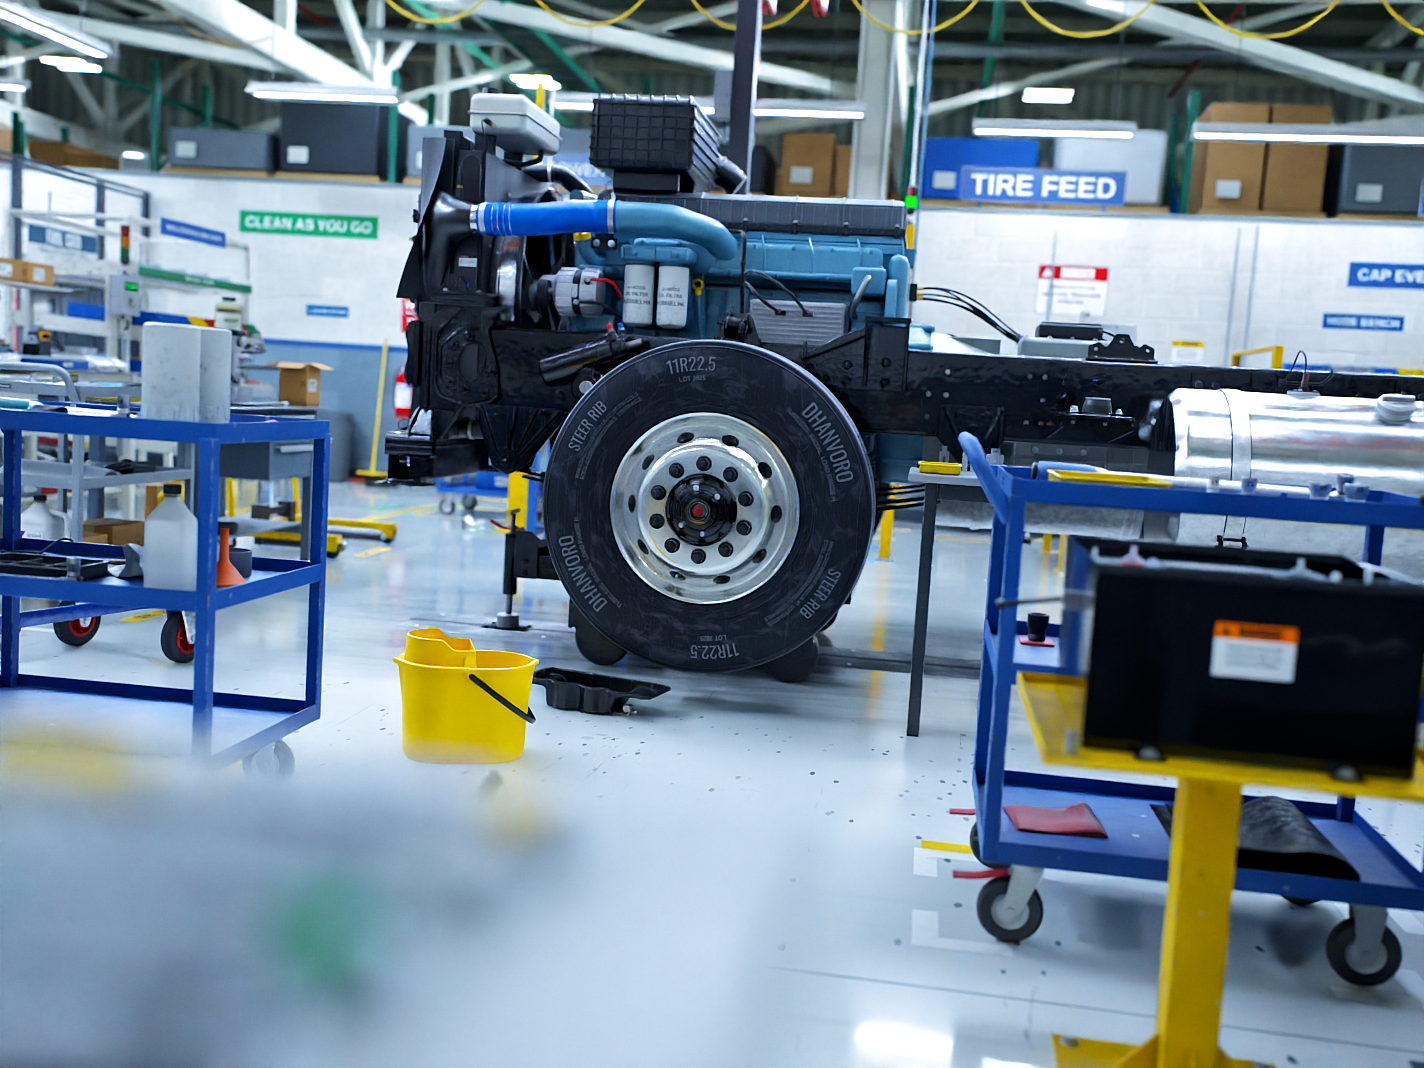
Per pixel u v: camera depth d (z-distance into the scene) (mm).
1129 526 5881
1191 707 1850
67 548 3438
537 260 5675
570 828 306
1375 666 1810
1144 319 11520
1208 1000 2027
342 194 12476
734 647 4359
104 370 8363
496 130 5142
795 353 4982
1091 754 1849
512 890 287
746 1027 234
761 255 5104
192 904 234
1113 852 2687
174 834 275
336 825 276
